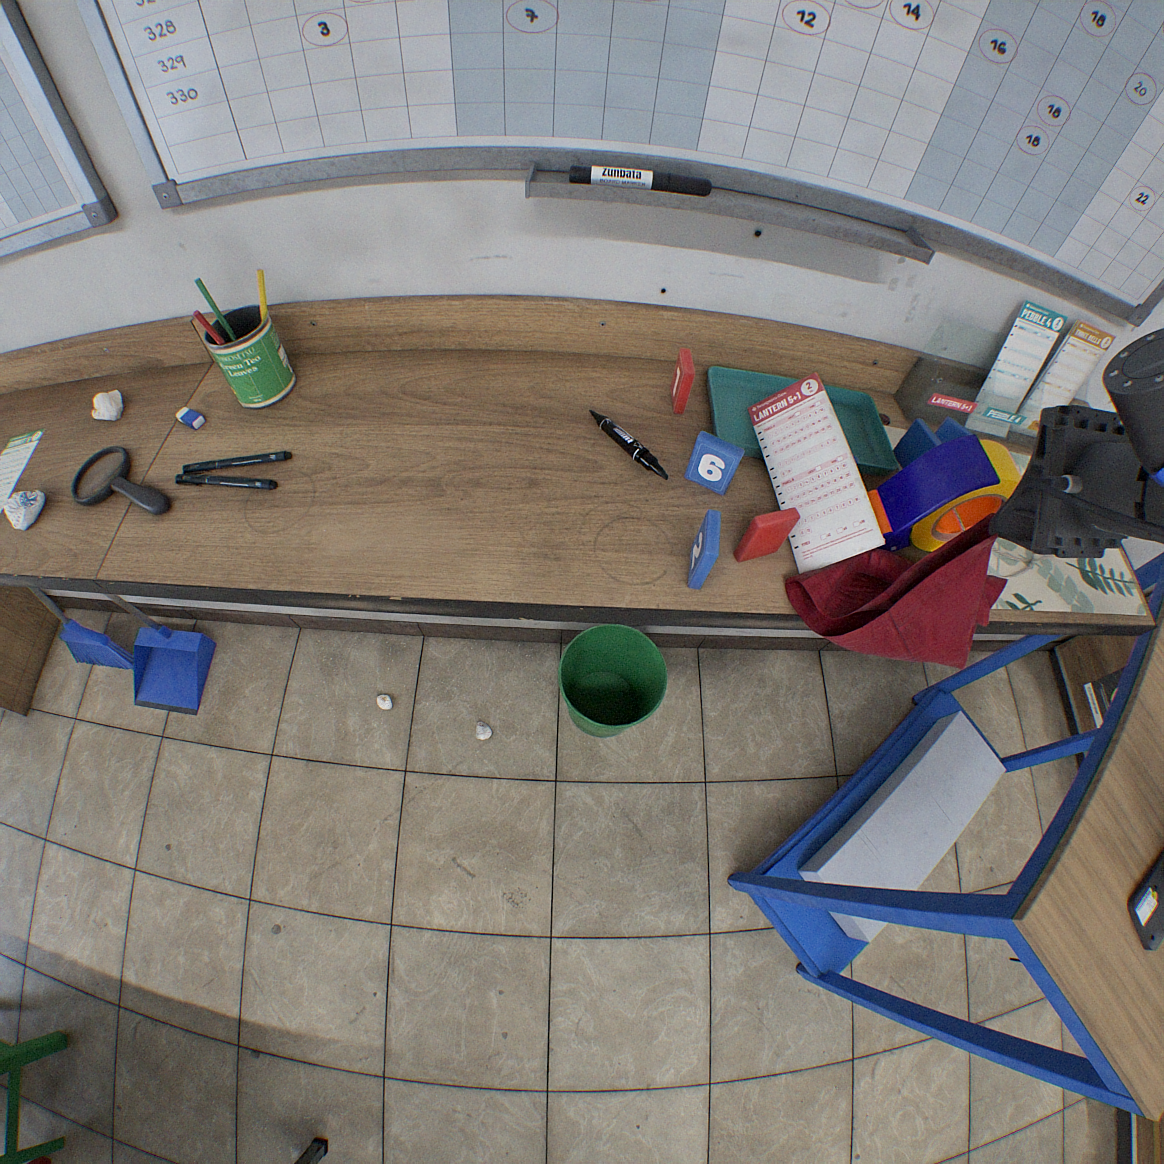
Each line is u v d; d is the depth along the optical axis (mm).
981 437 591
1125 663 1182
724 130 348
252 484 455
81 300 449
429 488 475
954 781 1074
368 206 421
